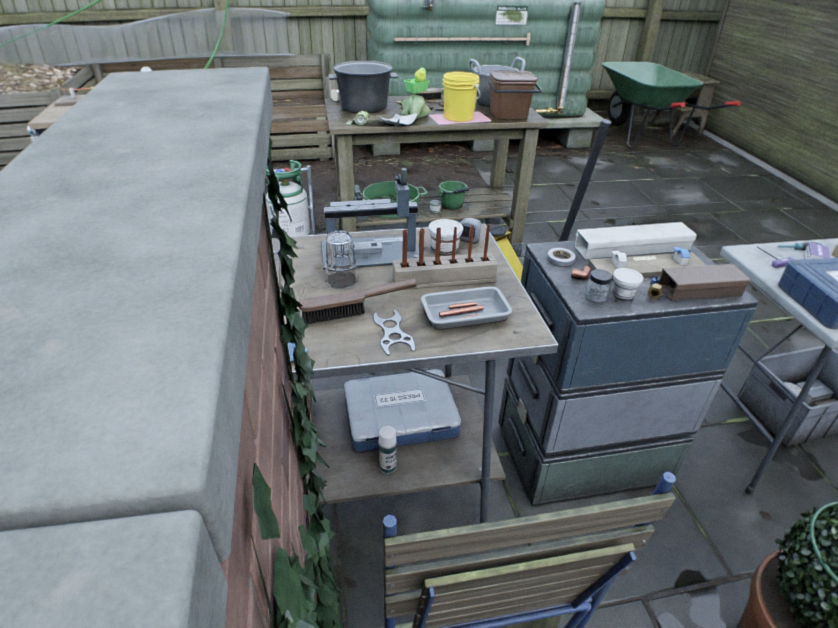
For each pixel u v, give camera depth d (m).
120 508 0.163
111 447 0.174
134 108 0.470
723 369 1.632
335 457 1.672
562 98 4.554
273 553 0.481
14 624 0.129
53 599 0.134
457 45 4.197
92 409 0.187
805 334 2.720
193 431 0.180
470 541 0.742
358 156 4.528
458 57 4.231
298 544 0.714
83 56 4.618
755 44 4.617
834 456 2.086
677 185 4.218
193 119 0.446
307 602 0.446
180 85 0.533
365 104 2.779
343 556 1.730
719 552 1.761
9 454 0.170
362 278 1.443
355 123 2.675
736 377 2.449
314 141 4.321
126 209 0.311
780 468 2.039
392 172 4.266
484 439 1.481
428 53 4.187
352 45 4.977
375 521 1.834
